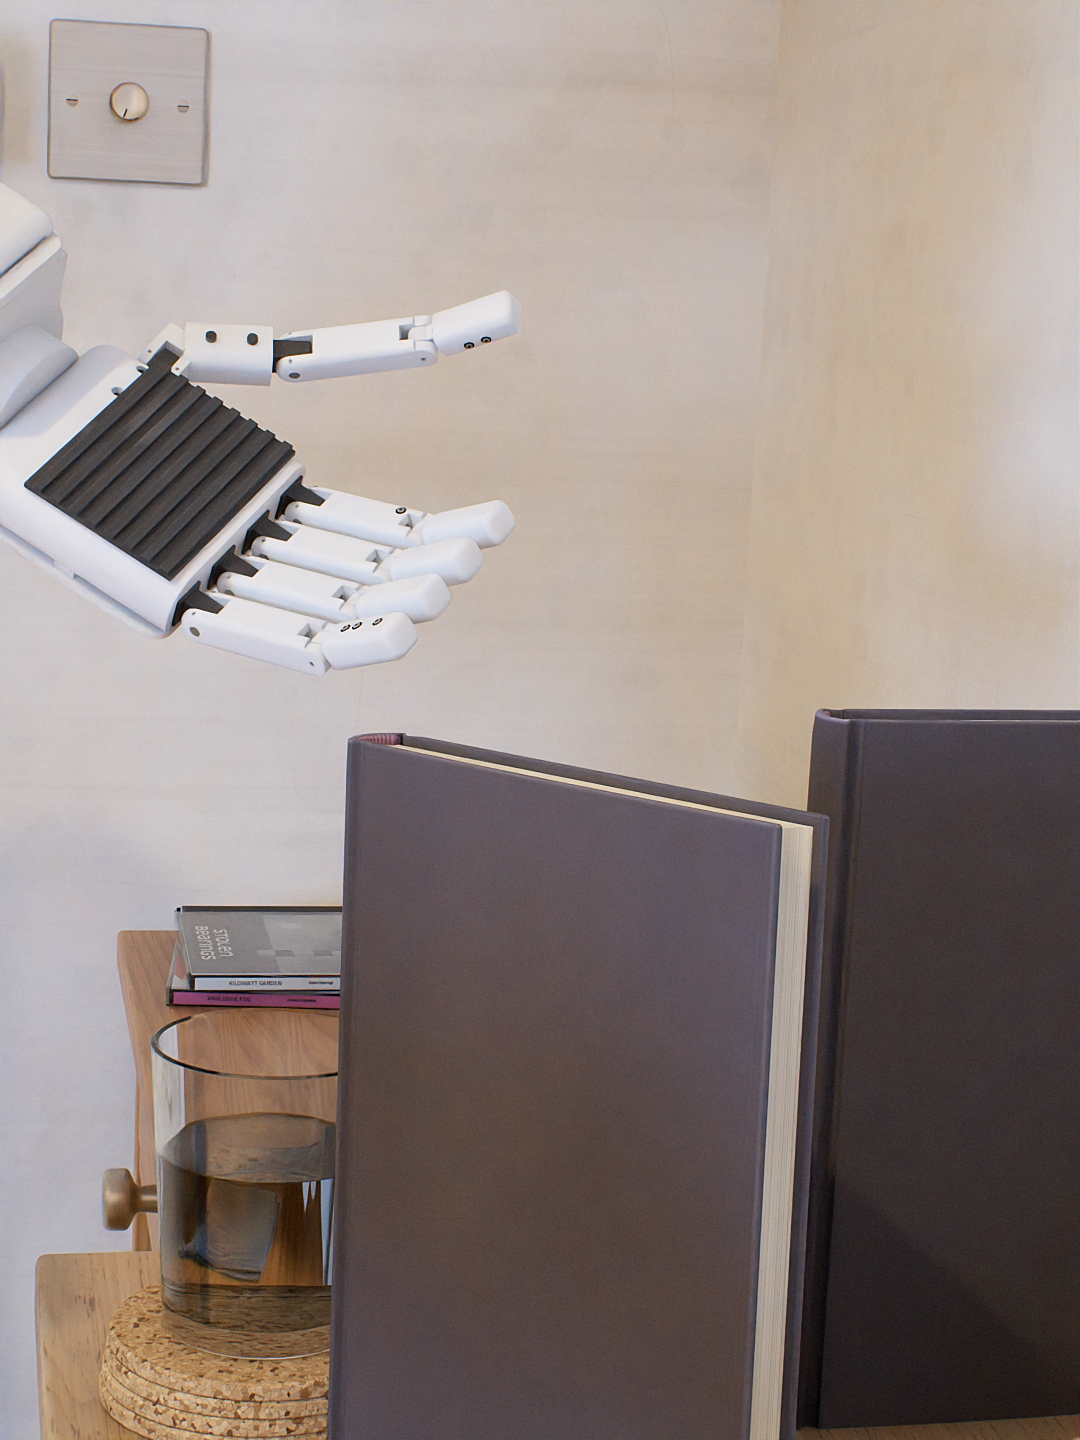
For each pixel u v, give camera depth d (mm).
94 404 895
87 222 1512
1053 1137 891
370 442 1565
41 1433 892
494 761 761
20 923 1575
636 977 704
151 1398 858
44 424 885
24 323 891
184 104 1506
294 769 1590
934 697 1302
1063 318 1153
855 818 857
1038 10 1185
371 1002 775
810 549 1499
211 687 1572
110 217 1514
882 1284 886
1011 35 1215
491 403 1574
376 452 1566
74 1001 1589
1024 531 1193
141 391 899
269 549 888
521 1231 740
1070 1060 887
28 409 889
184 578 863
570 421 1585
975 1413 902
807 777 1499
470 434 1575
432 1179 763
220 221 1526
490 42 1537
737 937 681
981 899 869
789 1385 707
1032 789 866
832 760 852
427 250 1551
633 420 1593
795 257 1534
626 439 1594
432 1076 759
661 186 1571
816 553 1488
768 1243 702
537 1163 733
